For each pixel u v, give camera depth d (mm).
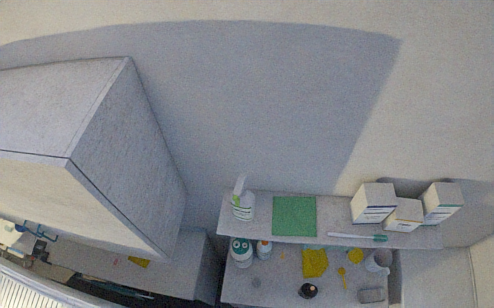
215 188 1097
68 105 502
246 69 590
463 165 745
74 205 582
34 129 469
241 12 474
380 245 895
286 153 834
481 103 533
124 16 499
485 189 840
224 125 763
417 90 552
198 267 1454
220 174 996
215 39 533
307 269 1420
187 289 1383
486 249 1215
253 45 535
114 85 538
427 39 444
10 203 741
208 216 1376
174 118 764
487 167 730
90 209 581
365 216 881
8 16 487
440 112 590
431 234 898
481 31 391
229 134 794
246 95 657
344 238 921
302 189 1010
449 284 1283
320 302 1314
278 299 1338
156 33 532
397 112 621
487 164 717
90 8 482
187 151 898
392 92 573
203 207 1284
